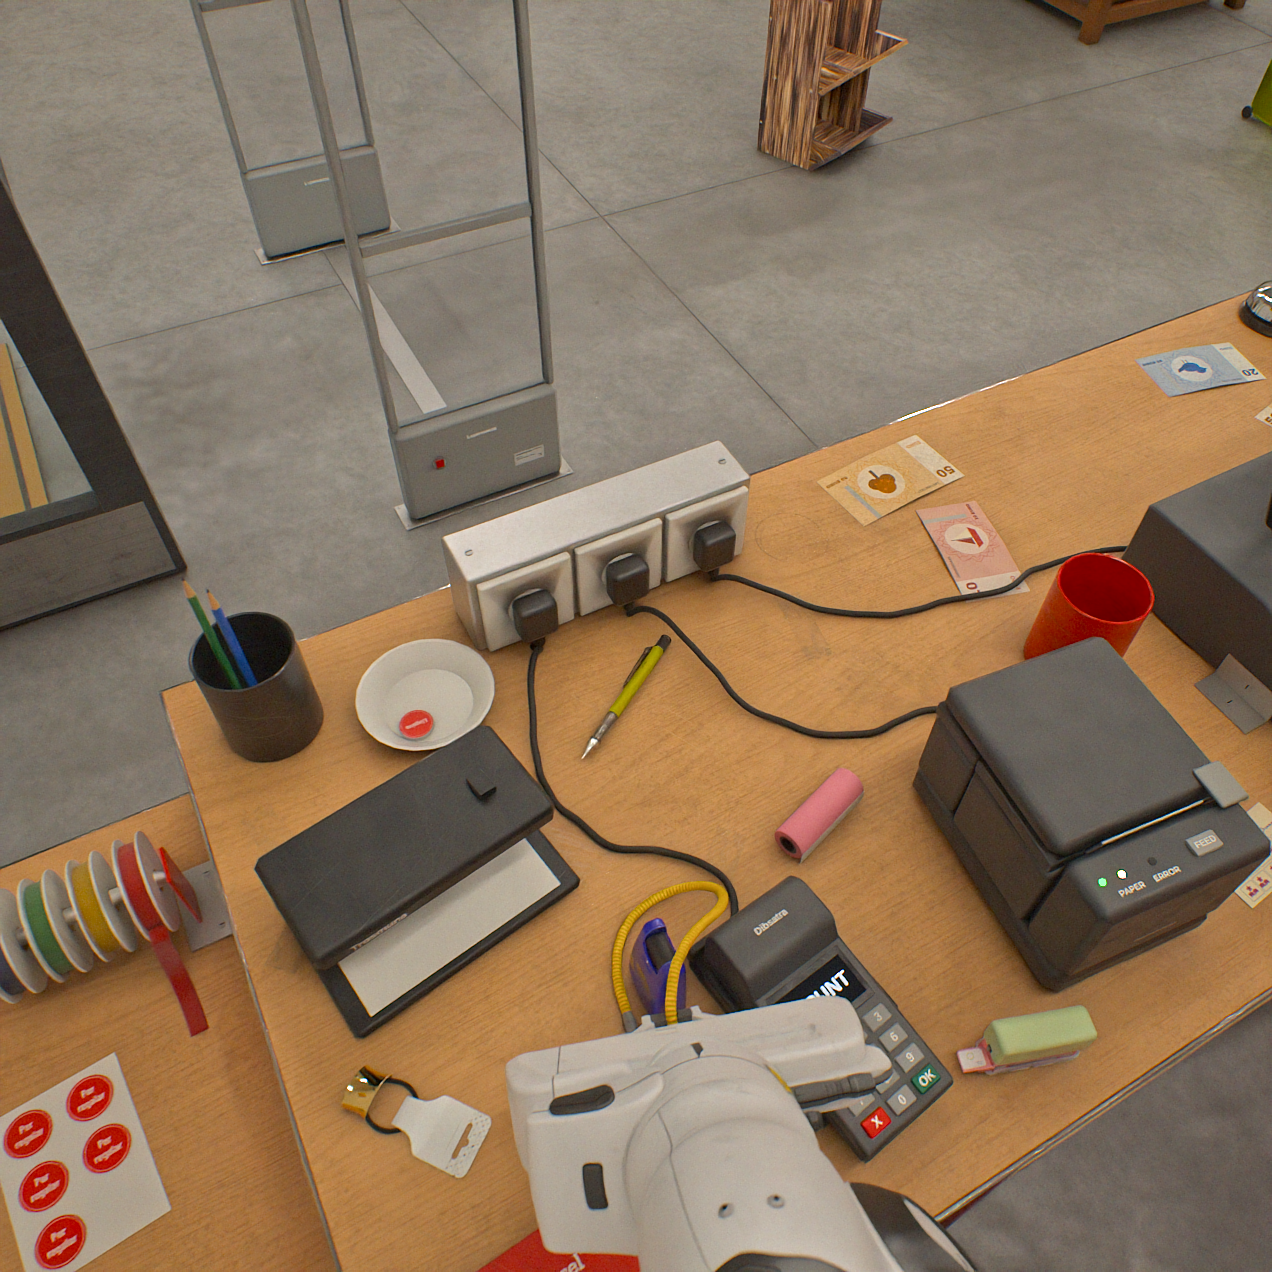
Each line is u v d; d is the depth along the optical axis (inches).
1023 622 38.95
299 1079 28.15
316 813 33.14
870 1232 15.90
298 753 34.49
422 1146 27.18
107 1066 33.82
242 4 97.34
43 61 142.83
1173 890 26.79
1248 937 31.48
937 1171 27.21
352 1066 28.40
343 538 89.18
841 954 28.75
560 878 31.50
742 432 99.27
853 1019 22.95
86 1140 32.44
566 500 36.91
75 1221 31.04
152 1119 32.89
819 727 35.75
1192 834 27.61
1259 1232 58.33
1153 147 136.97
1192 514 37.24
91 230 117.39
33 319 66.61
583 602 37.67
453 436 85.61
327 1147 27.13
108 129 131.72
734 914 30.92
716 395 102.59
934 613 39.10
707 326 109.61
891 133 137.24
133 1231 30.95
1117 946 28.49
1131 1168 60.19
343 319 108.48
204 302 109.59
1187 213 126.79
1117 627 34.02
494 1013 29.40
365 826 28.88
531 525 36.10
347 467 94.65
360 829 28.82
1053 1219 58.43
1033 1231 58.03
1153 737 29.22
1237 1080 63.43
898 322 111.06
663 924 27.95
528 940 30.75
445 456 86.67
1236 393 47.88
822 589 39.68
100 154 127.83
